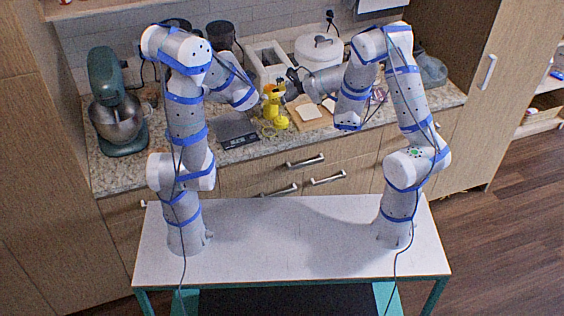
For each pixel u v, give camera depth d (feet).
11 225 5.872
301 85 6.004
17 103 4.792
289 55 8.177
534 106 11.576
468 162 8.883
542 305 8.174
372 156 7.639
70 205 6.002
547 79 10.345
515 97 7.971
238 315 6.870
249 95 5.126
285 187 7.366
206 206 6.042
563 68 10.600
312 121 6.864
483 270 8.655
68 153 5.443
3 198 5.543
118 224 6.567
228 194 6.983
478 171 9.263
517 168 10.504
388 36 4.640
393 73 4.500
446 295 8.290
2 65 4.471
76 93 6.985
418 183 4.881
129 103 6.514
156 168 4.638
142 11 6.756
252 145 6.578
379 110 7.155
